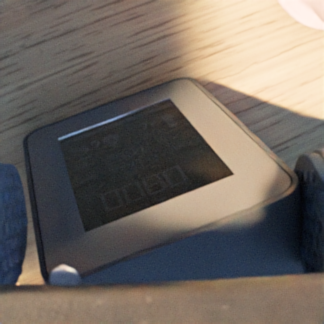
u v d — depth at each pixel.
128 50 0.180
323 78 0.208
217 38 0.187
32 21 0.165
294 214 0.121
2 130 0.179
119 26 0.175
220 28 0.186
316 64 0.204
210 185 0.128
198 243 0.116
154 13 0.176
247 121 0.207
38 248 0.123
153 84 0.188
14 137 0.181
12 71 0.171
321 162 0.118
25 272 0.208
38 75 0.174
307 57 0.202
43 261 0.118
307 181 0.120
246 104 0.203
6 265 0.114
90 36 0.173
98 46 0.176
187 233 0.115
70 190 0.142
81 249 0.119
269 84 0.202
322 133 0.221
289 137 0.217
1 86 0.172
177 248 0.114
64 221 0.130
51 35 0.169
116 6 0.171
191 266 0.118
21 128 0.181
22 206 0.131
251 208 0.117
